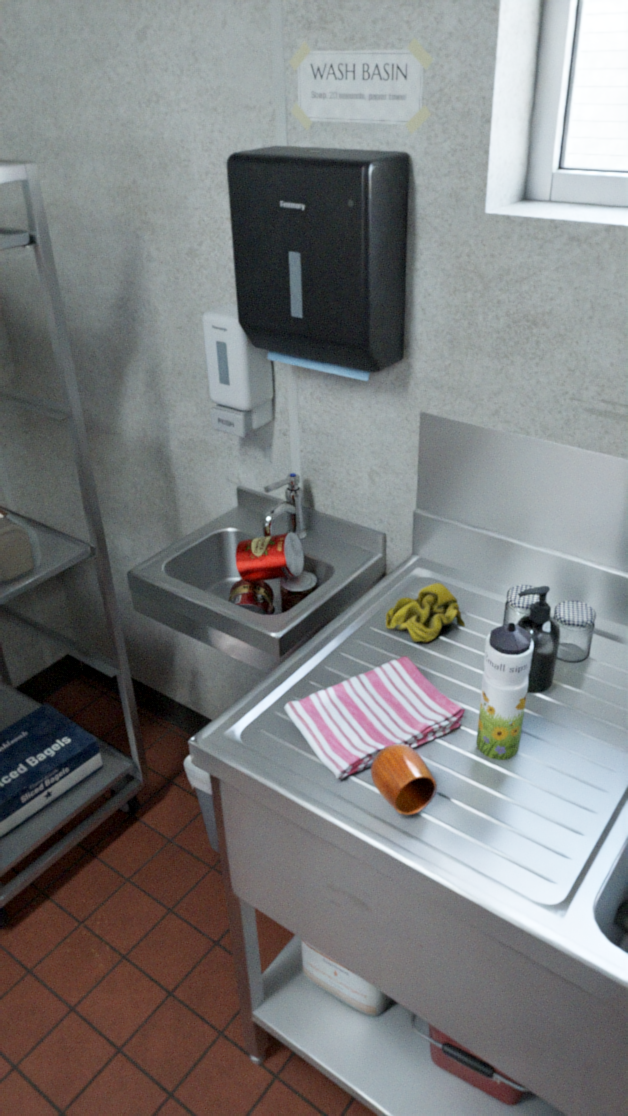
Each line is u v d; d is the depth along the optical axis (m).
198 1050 1.747
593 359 1.308
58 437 2.293
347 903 1.195
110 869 2.139
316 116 1.407
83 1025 1.798
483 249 1.336
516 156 1.337
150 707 2.641
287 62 1.398
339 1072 1.511
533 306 1.328
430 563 1.658
